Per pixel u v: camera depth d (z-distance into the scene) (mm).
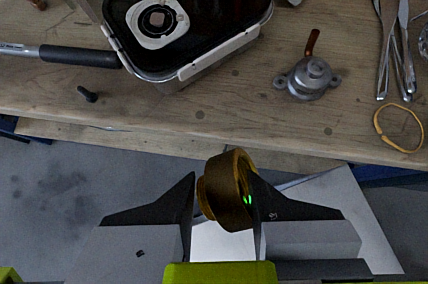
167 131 373
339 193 415
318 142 358
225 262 79
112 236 103
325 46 396
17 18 429
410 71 361
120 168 1270
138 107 380
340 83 370
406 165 361
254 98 378
